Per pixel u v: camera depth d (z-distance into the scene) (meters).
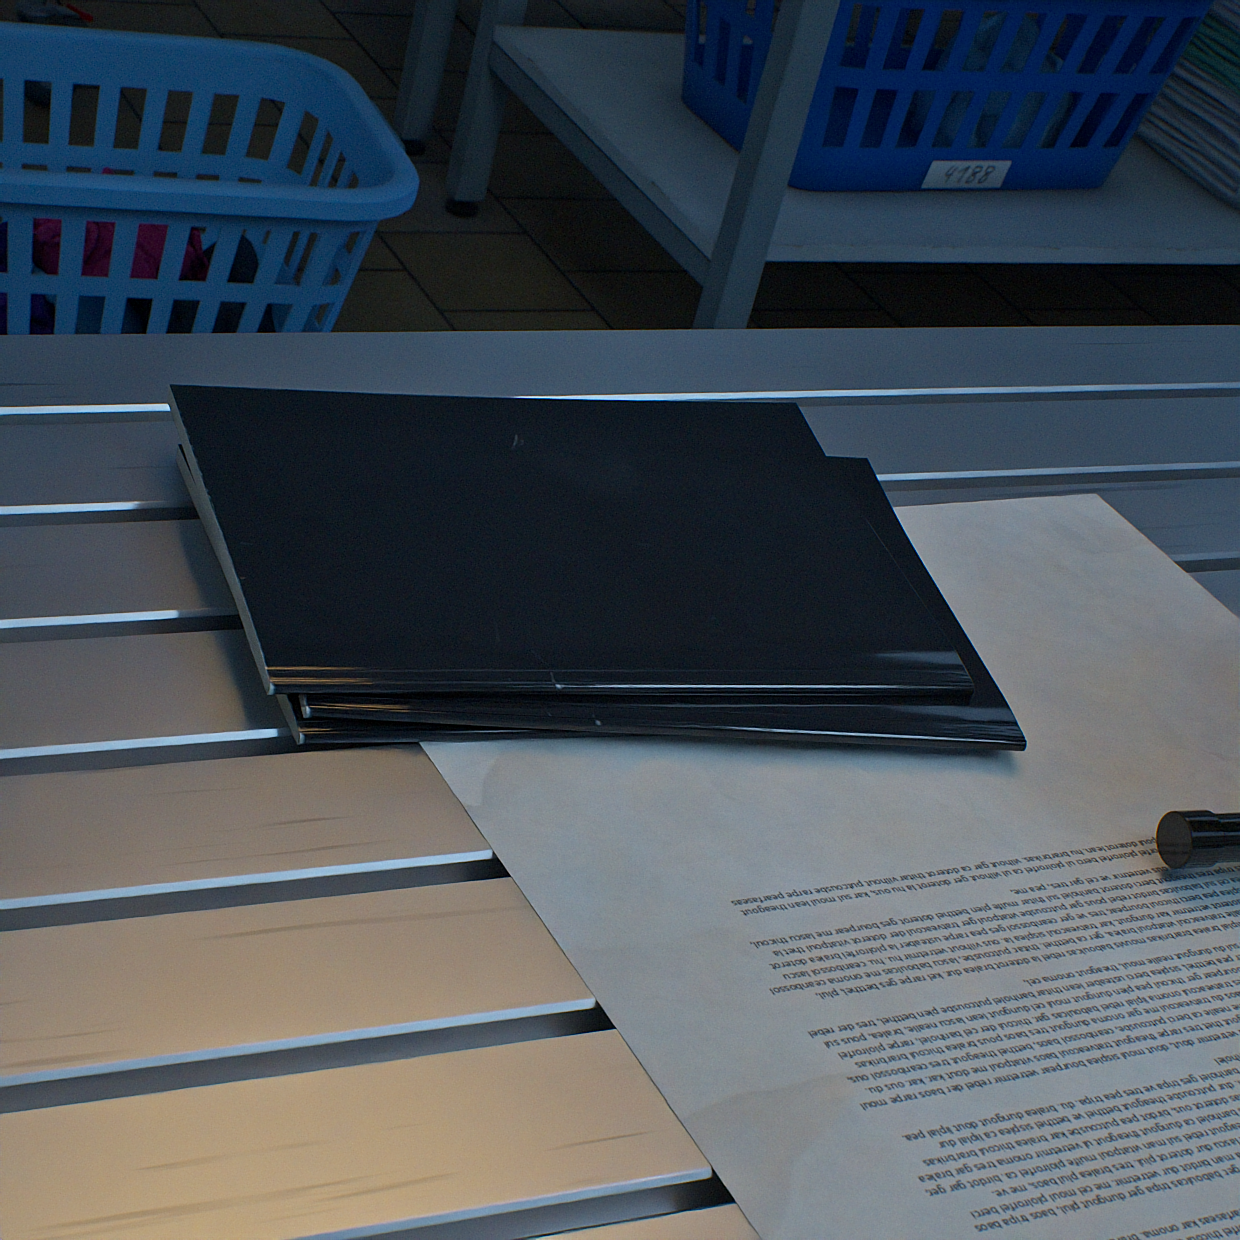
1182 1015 0.656
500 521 0.757
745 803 0.696
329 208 2.513
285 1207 0.540
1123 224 2.902
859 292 3.237
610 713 0.701
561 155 3.419
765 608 0.749
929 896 0.677
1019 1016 0.643
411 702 0.687
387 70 3.551
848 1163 0.585
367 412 0.791
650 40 3.101
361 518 0.742
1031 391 0.959
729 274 2.600
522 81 2.990
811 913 0.661
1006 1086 0.619
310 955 0.609
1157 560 0.862
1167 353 1.011
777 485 0.808
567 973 0.622
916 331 0.980
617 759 0.701
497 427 0.801
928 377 0.948
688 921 0.648
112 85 2.764
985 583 0.825
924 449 0.898
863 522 0.801
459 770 0.682
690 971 0.632
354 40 3.622
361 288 2.961
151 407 0.815
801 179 2.781
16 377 0.812
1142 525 0.882
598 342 0.917
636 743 0.710
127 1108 0.555
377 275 2.998
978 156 2.853
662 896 0.654
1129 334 1.019
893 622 0.757
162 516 0.769
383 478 0.762
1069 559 0.850
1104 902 0.691
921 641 0.752
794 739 0.715
